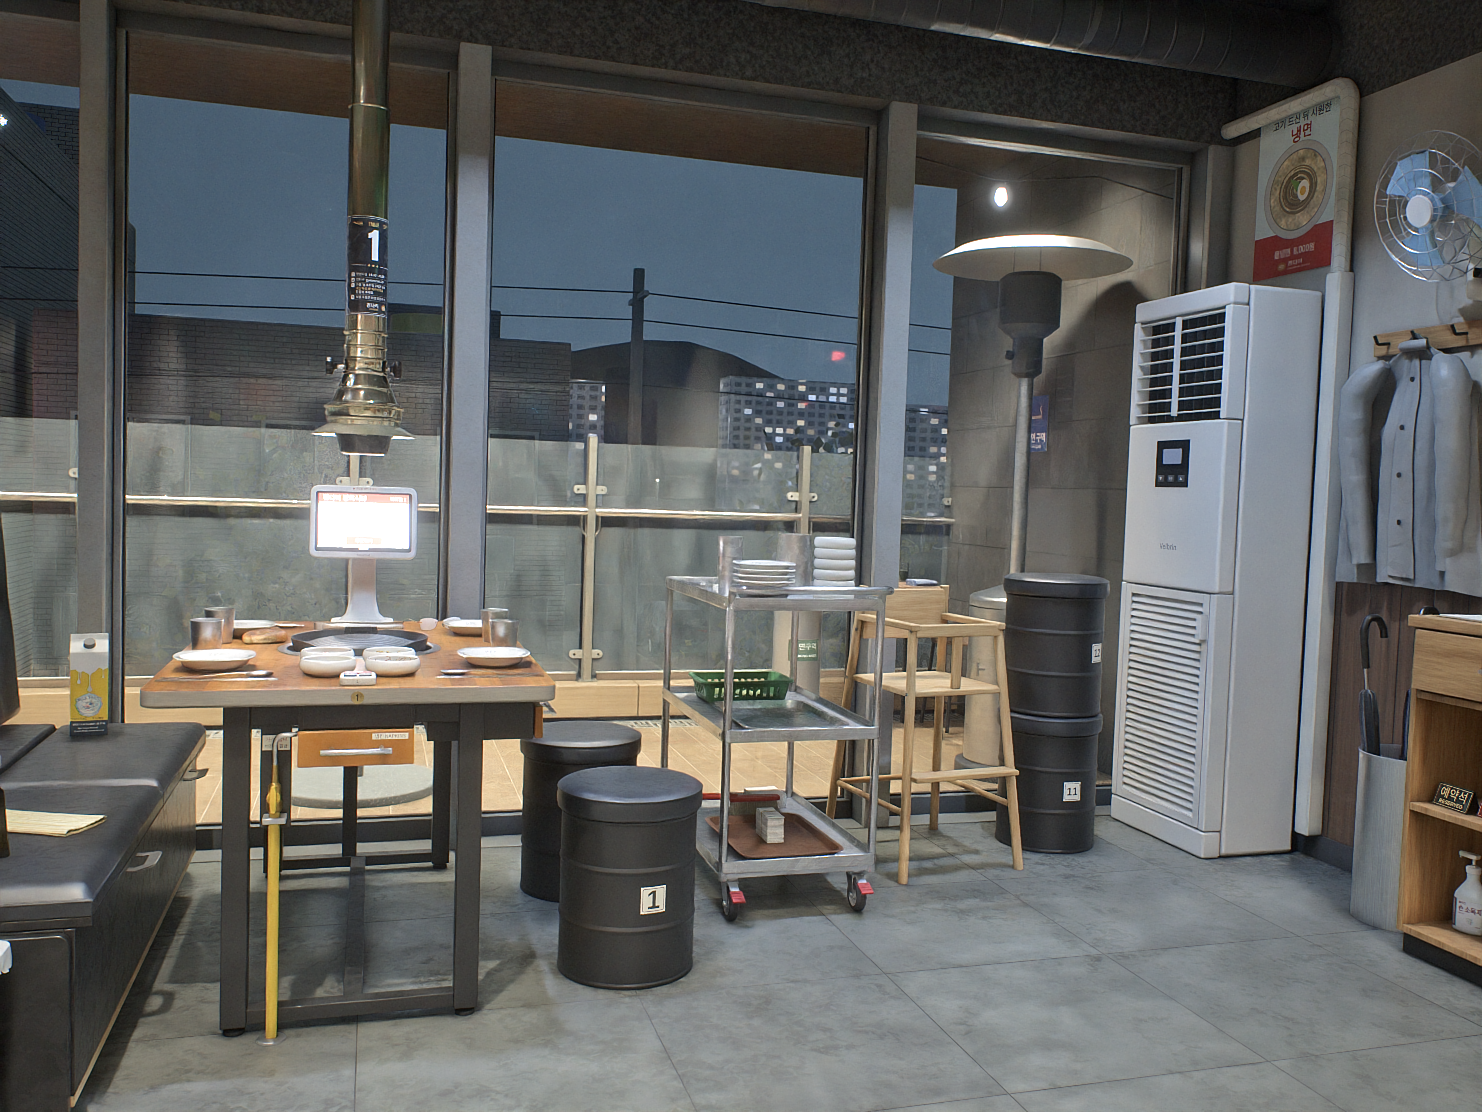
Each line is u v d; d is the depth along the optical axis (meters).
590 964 2.797
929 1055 2.512
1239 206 4.441
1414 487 3.608
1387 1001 2.869
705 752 5.335
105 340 3.440
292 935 3.049
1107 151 4.459
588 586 6.015
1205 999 2.845
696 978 2.867
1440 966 3.091
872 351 4.211
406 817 3.894
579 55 3.769
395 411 2.970
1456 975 3.045
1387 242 3.788
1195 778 4.005
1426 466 3.571
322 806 4.223
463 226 3.700
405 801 4.337
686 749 5.383
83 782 2.766
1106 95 4.309
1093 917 3.381
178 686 2.404
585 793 2.792
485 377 3.868
